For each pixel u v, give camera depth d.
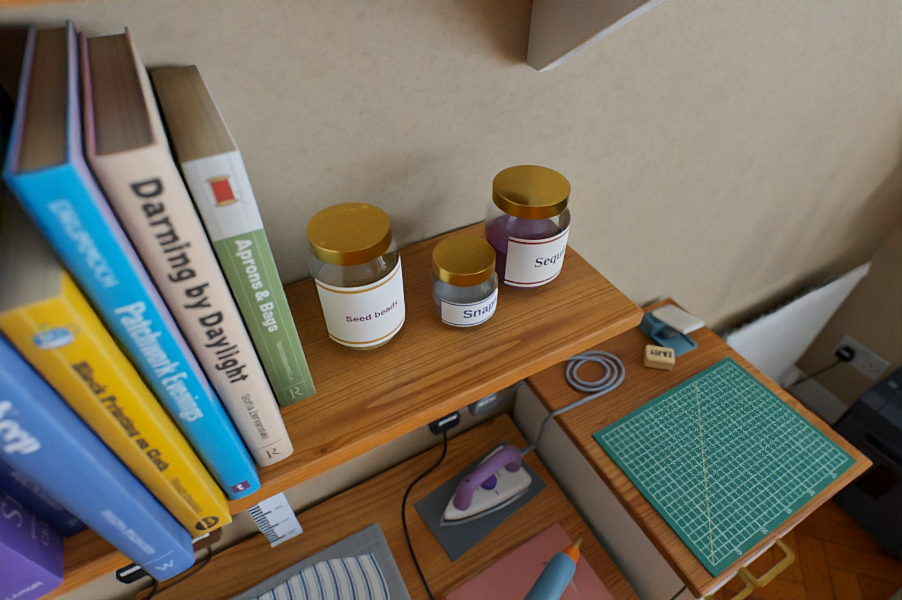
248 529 0.754
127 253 0.209
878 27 0.752
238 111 0.384
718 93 0.661
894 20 0.762
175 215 0.219
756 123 0.750
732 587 1.433
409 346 0.446
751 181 0.855
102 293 0.208
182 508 0.300
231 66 0.362
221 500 0.326
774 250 1.102
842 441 0.732
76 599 0.655
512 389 0.823
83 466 0.223
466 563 0.726
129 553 0.276
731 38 0.607
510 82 0.489
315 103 0.409
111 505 0.245
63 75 0.241
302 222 0.472
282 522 0.696
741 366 0.829
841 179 1.041
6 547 0.268
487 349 0.445
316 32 0.376
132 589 0.702
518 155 0.554
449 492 0.797
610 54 0.529
